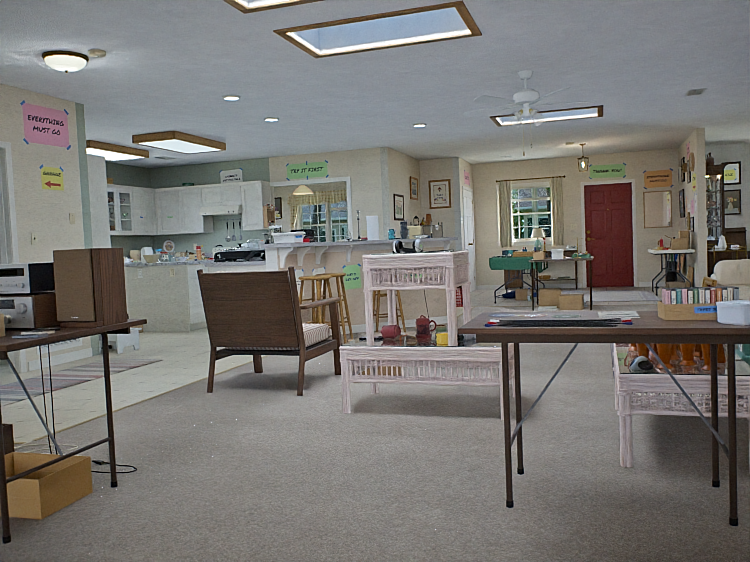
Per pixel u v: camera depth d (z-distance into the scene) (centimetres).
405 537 237.2
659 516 245.7
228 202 1156.9
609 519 245.0
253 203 1142.1
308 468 315.9
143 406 460.0
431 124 907.8
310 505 270.5
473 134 1008.5
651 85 726.1
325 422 397.5
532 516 250.5
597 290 1266.9
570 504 260.2
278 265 668.4
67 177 676.7
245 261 681.9
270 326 478.4
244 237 1187.5
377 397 456.8
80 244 691.4
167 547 237.4
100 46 509.8
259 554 228.9
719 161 1257.4
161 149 1024.0
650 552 218.3
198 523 257.3
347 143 1043.8
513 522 245.9
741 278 686.2
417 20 527.3
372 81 655.2
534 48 565.2
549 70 641.8
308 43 532.8
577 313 286.0
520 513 253.7
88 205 703.6
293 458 331.9
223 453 345.1
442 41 534.4
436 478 295.2
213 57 551.3
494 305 1062.6
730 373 232.7
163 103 711.9
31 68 560.5
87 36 485.4
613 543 225.8
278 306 471.9
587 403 415.9
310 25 479.7
